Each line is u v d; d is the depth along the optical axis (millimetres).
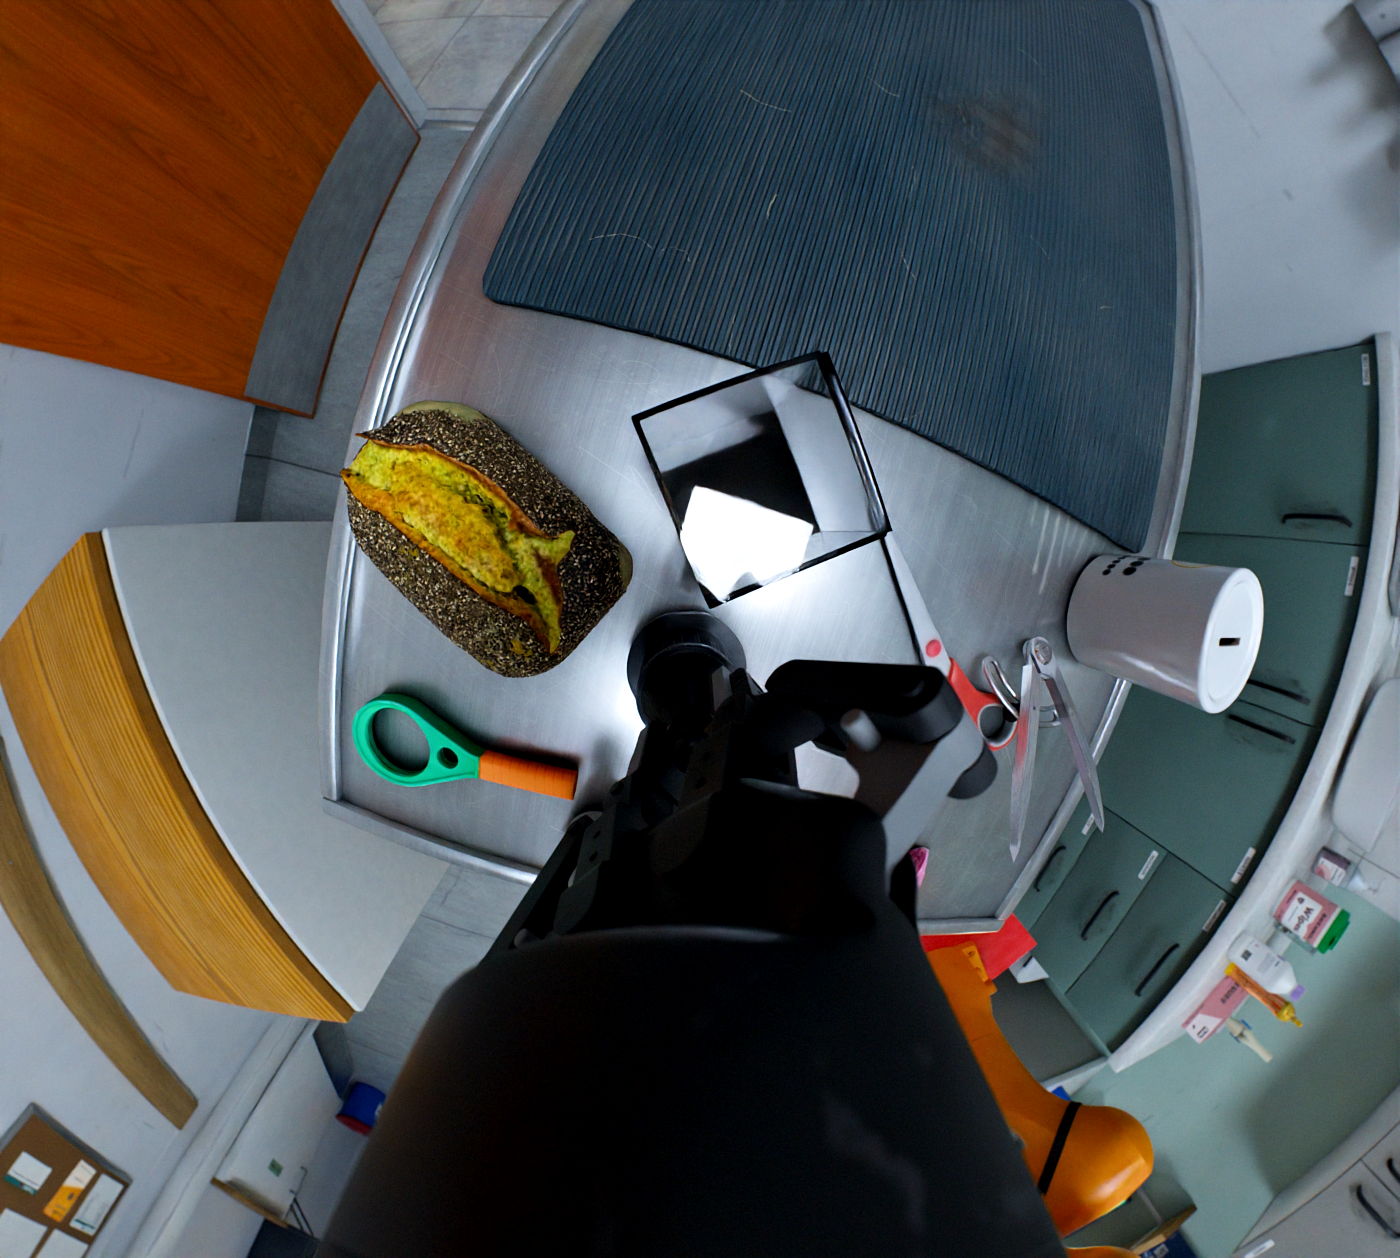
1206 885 543
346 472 157
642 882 77
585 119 168
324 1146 1101
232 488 810
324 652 213
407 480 162
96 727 270
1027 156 187
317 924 412
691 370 211
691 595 234
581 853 92
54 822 335
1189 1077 513
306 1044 1034
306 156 492
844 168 186
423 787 241
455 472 170
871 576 241
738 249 194
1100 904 775
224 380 587
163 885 319
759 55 164
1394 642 366
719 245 193
